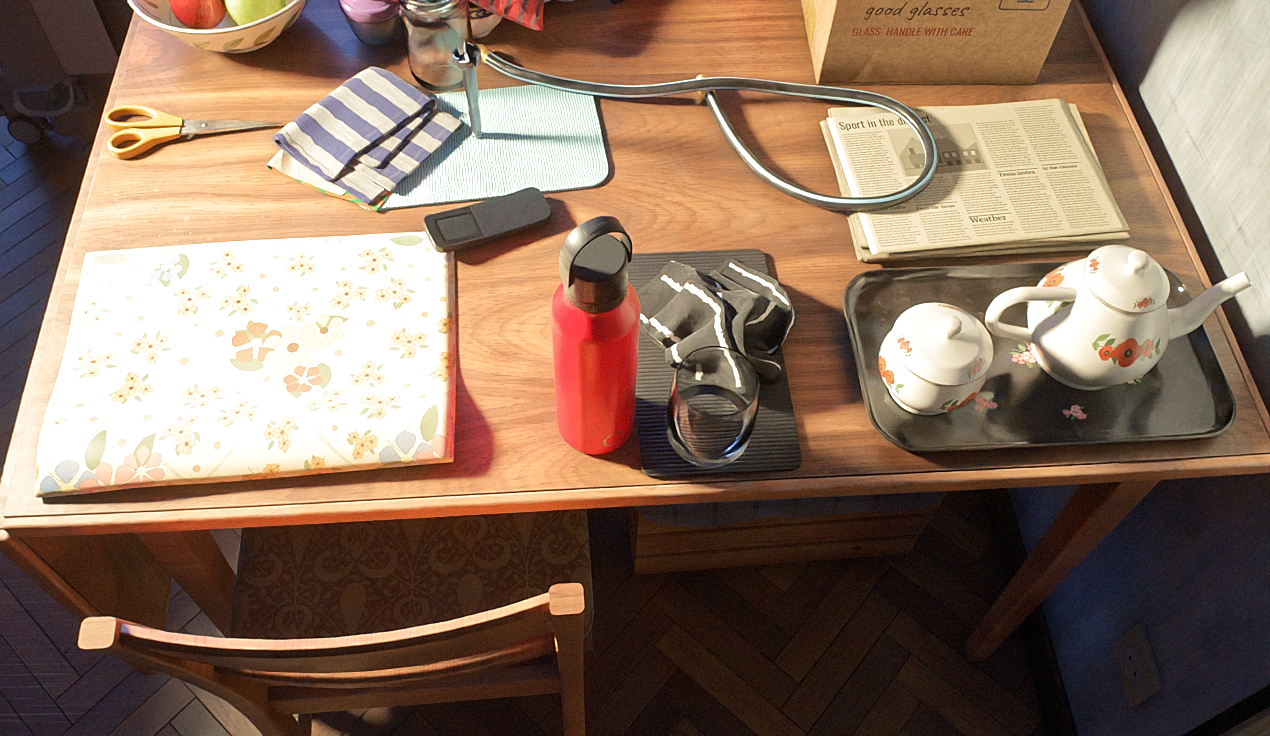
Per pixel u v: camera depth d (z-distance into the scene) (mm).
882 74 1245
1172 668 1263
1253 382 1041
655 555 1650
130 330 1030
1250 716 1105
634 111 1223
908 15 1175
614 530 1747
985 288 1092
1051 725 1572
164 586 1305
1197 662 1209
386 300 1060
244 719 1564
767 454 975
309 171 1153
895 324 969
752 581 1706
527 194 1129
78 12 1798
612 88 1217
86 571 1092
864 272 1082
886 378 977
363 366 1015
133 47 1259
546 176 1158
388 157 1151
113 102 1240
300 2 1202
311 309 1051
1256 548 1094
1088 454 991
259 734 1553
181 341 1025
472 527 1234
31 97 2079
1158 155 1252
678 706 1594
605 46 1283
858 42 1204
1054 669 1572
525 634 890
